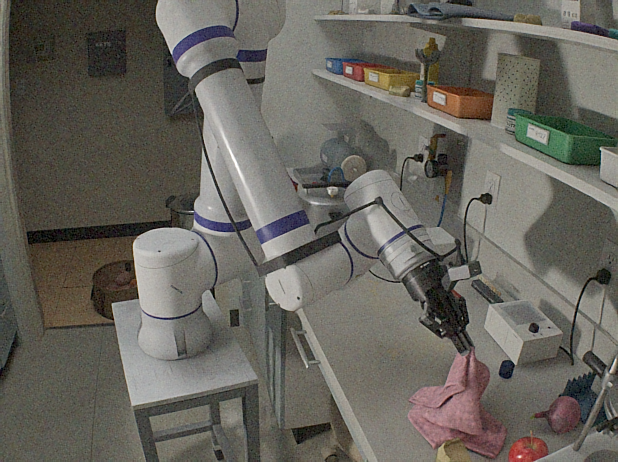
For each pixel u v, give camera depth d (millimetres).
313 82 2255
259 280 2002
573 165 838
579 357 1047
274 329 1762
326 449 1806
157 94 3322
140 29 3110
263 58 1059
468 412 805
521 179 1268
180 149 3520
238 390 1136
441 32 1371
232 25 953
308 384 1775
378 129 2176
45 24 2895
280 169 890
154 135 3429
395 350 1096
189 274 1151
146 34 3135
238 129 874
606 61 899
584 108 1001
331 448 1808
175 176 3588
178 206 2587
